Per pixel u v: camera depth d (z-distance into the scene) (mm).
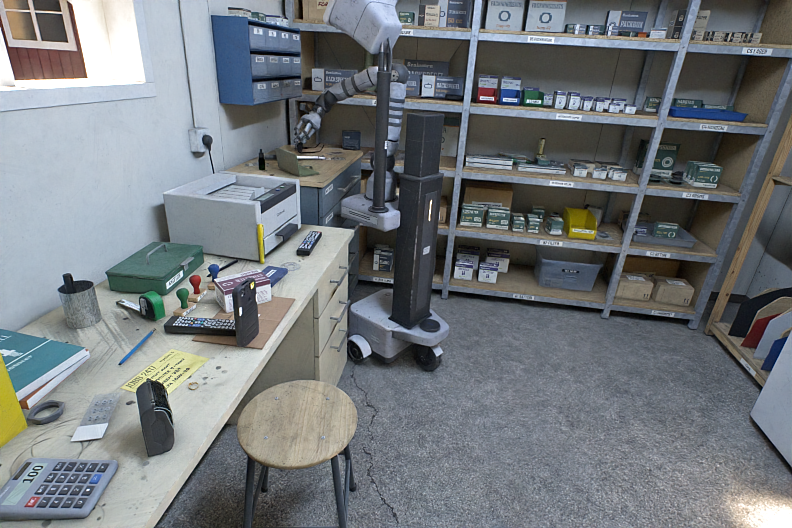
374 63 2853
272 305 1264
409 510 1534
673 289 2747
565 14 2591
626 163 2862
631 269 2931
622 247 2613
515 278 2999
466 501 1578
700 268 2740
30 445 787
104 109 1301
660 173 2691
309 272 1480
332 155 2419
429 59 2795
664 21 2532
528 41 2268
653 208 2948
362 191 2799
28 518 663
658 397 2150
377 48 1664
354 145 2917
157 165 1558
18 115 1052
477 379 2197
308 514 1500
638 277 2834
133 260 1344
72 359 956
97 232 1327
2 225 1044
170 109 1592
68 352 963
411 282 2032
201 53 1737
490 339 2526
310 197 1924
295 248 1657
